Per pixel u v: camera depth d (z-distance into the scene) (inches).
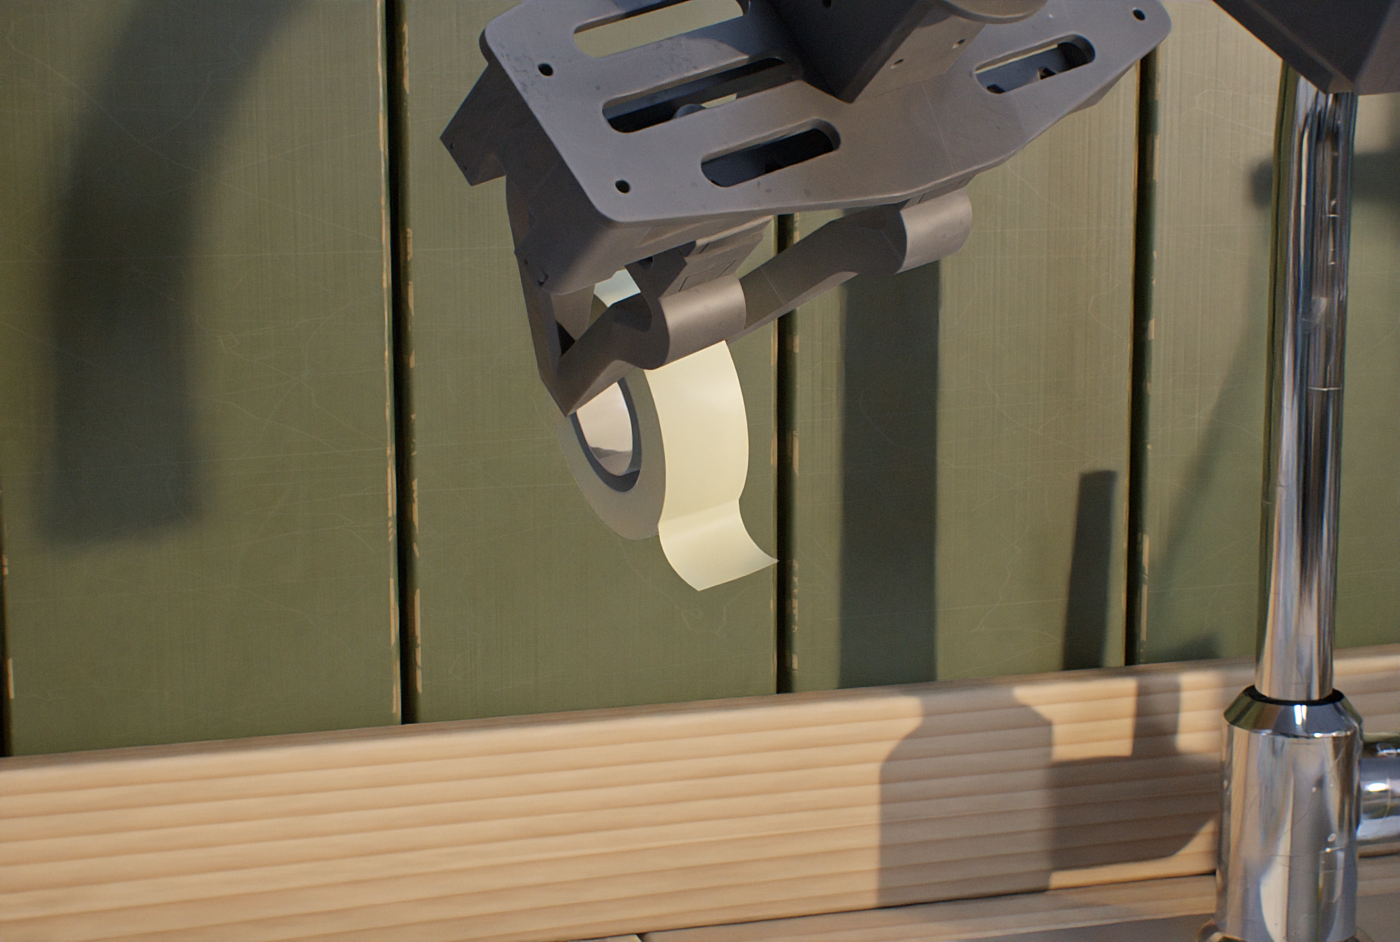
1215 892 38.14
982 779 37.56
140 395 34.36
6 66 33.24
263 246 34.47
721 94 21.28
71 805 34.11
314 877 35.15
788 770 36.73
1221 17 37.58
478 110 19.72
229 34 33.92
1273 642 34.57
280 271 34.59
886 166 20.57
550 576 36.26
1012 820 37.79
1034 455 37.91
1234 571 39.09
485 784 35.58
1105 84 22.17
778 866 36.93
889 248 22.80
